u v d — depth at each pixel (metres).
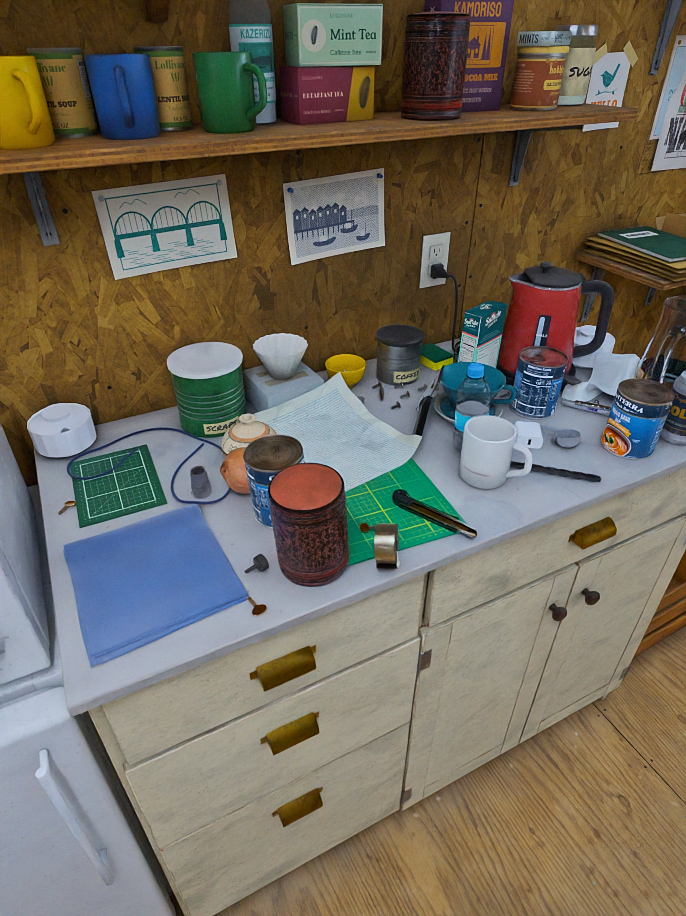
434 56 0.876
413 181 1.149
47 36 0.791
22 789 0.733
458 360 1.156
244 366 1.196
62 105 0.777
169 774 0.817
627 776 1.437
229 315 1.123
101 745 0.866
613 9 1.149
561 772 1.446
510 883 1.258
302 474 0.744
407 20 0.882
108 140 0.779
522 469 0.918
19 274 0.925
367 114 0.940
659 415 0.951
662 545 1.179
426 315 1.341
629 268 1.337
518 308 1.145
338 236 1.136
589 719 1.558
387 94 1.037
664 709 1.579
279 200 1.050
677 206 1.529
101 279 0.984
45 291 0.955
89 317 1.008
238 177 0.997
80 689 0.657
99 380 1.074
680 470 1.039
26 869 0.826
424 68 0.888
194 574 0.789
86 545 0.821
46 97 0.774
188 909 1.076
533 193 1.296
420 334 1.199
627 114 1.051
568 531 0.970
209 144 0.769
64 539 0.855
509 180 1.248
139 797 0.813
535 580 1.024
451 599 0.914
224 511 0.902
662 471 0.981
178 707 0.746
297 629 0.774
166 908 1.096
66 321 0.994
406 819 1.362
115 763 0.774
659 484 1.031
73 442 0.997
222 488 0.948
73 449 1.003
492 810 1.377
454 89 0.907
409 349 1.177
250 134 0.815
